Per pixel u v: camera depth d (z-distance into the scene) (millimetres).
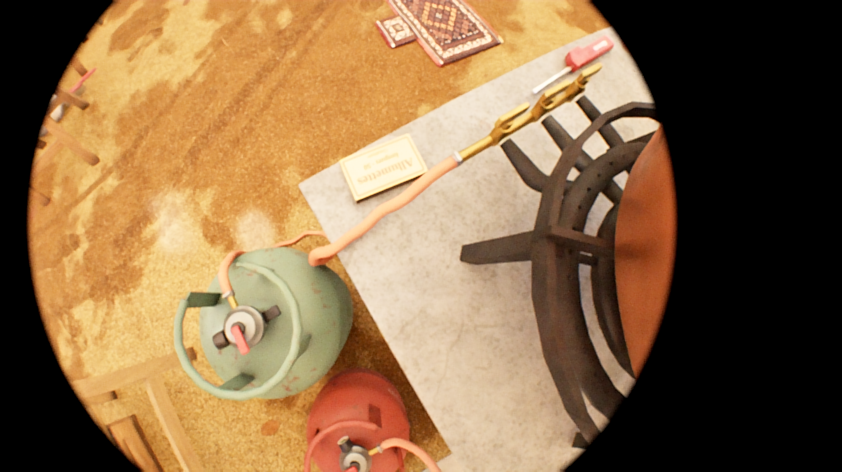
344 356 895
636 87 439
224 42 1253
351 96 1132
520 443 319
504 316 360
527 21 1200
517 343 351
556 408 326
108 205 1077
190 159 1103
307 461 499
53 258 1035
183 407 874
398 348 359
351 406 617
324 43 1211
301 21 1256
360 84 1144
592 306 355
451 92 1113
